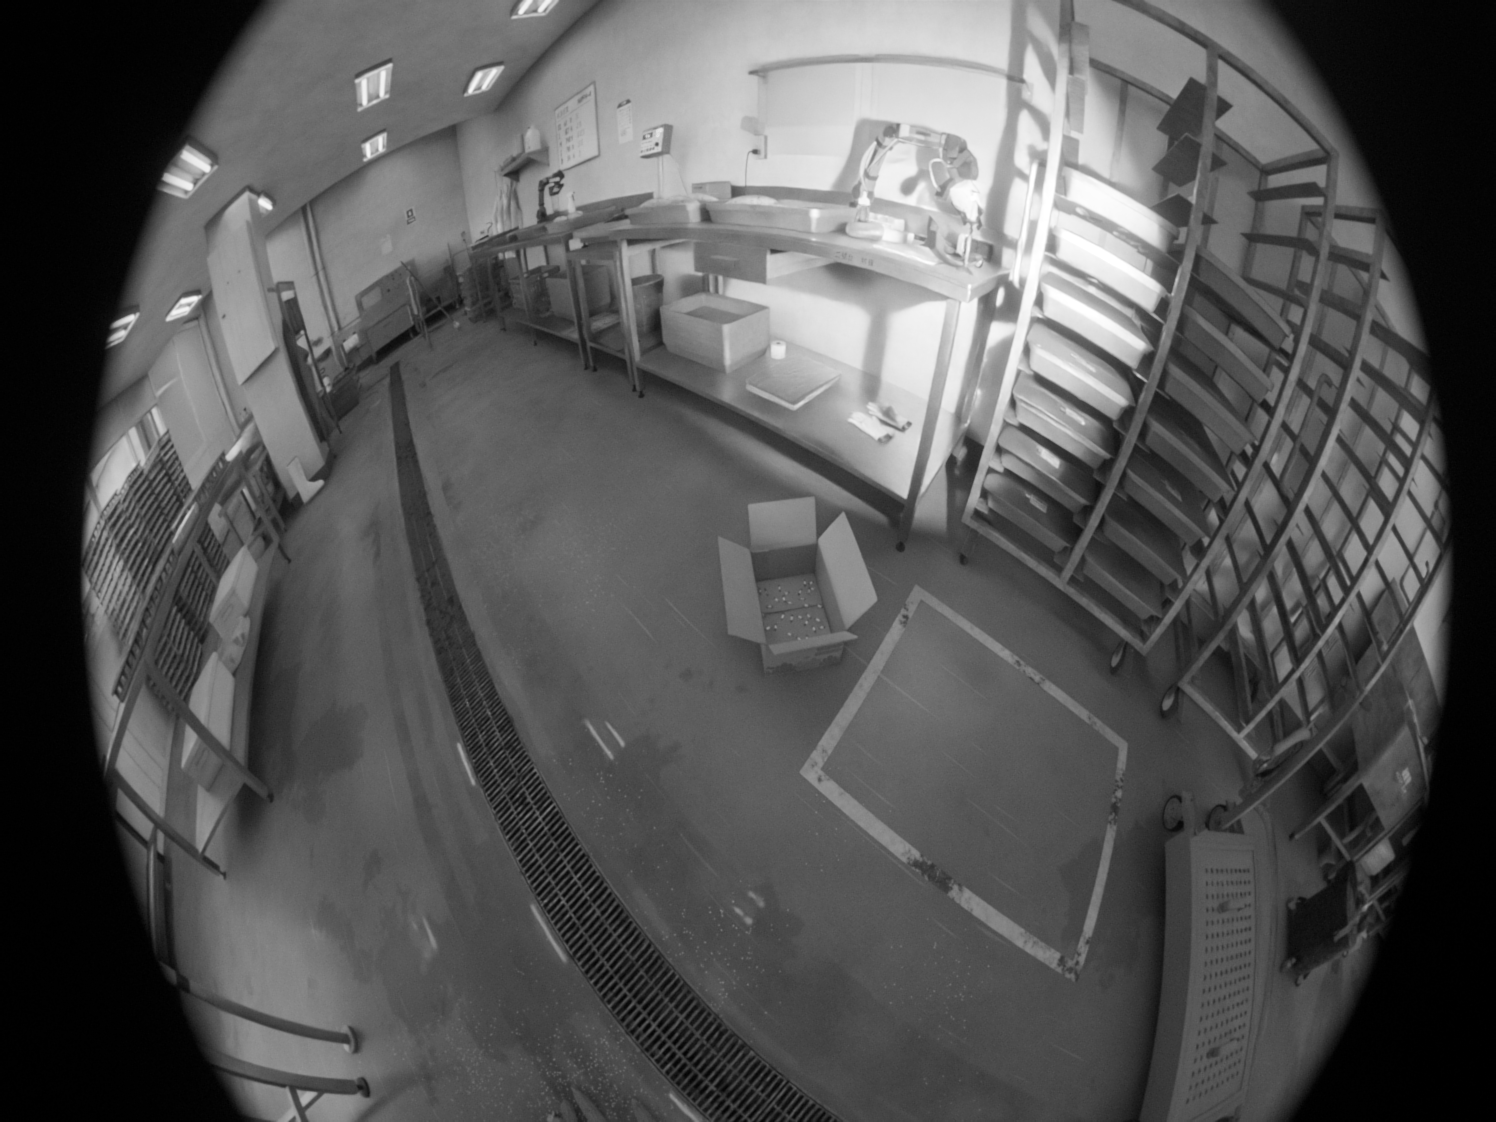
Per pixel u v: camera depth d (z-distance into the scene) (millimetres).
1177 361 645
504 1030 520
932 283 885
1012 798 908
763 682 1150
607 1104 467
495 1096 399
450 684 1083
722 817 919
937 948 704
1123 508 949
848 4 919
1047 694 1091
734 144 1712
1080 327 780
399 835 745
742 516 1575
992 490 1204
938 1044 560
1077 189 589
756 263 1215
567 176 2700
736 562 1188
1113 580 995
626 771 977
